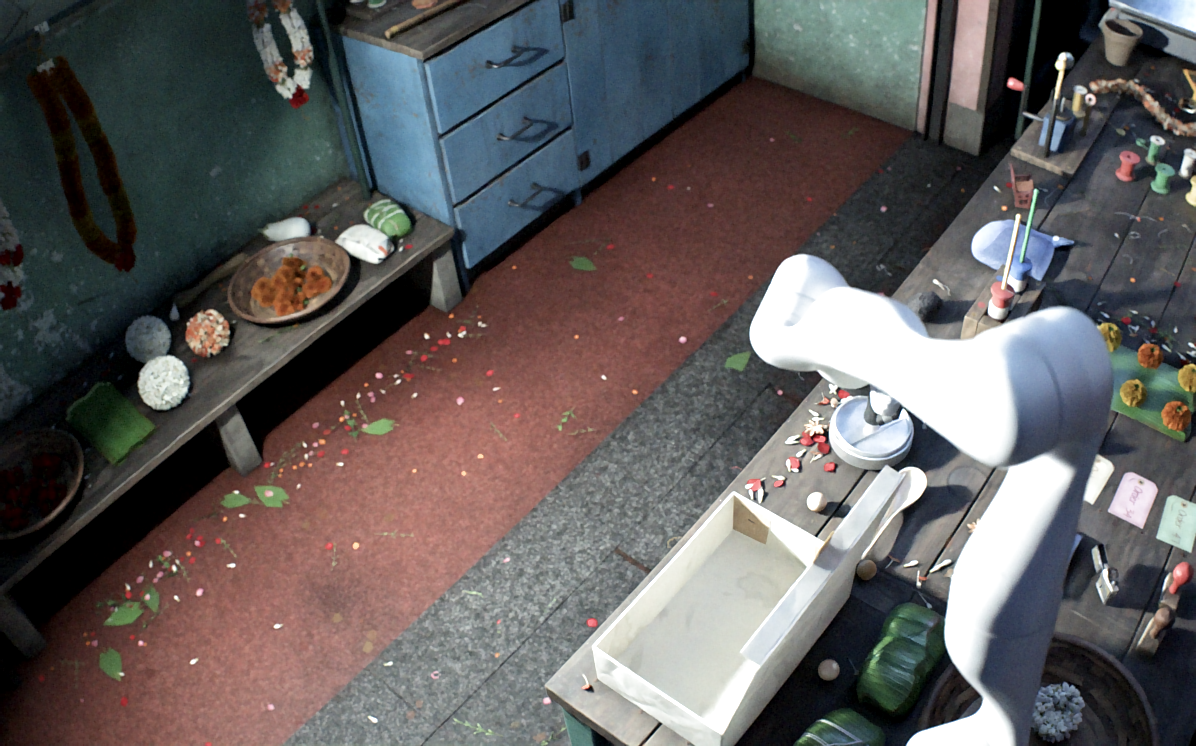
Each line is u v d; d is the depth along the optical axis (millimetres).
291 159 2821
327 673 2105
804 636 1207
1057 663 1174
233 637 2185
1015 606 687
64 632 2213
